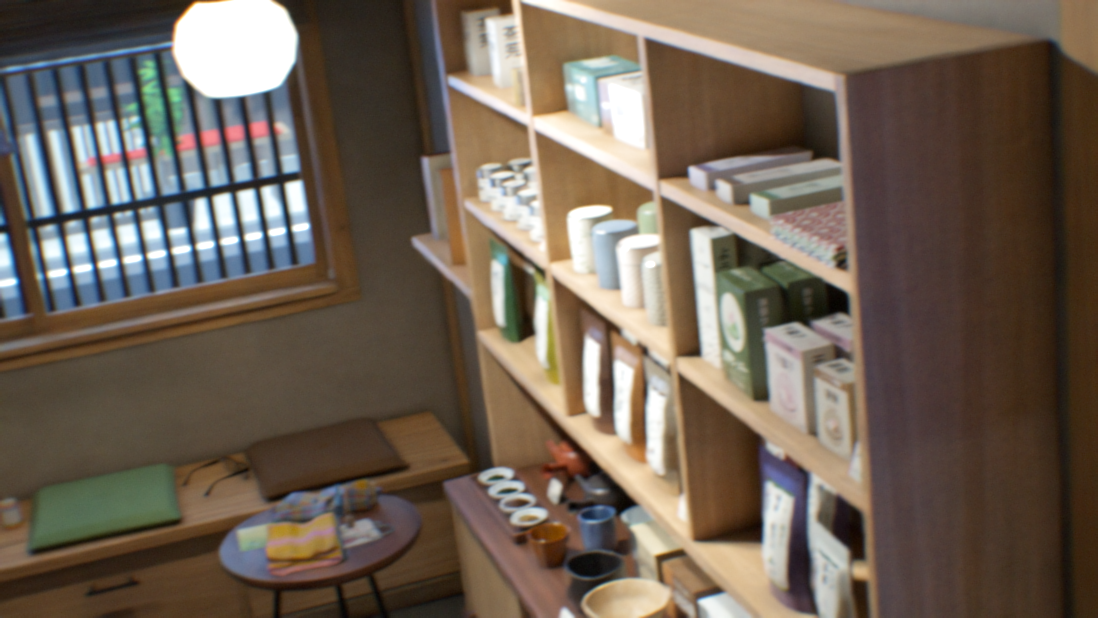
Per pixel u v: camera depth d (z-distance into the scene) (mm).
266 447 4786
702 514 2466
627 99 2520
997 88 1753
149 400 4791
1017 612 1941
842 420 1963
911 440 1835
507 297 3423
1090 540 1864
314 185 4825
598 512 3232
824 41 1907
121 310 4753
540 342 3176
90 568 4420
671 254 2341
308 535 3897
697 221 2340
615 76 2664
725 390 2237
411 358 4997
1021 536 1914
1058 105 1767
